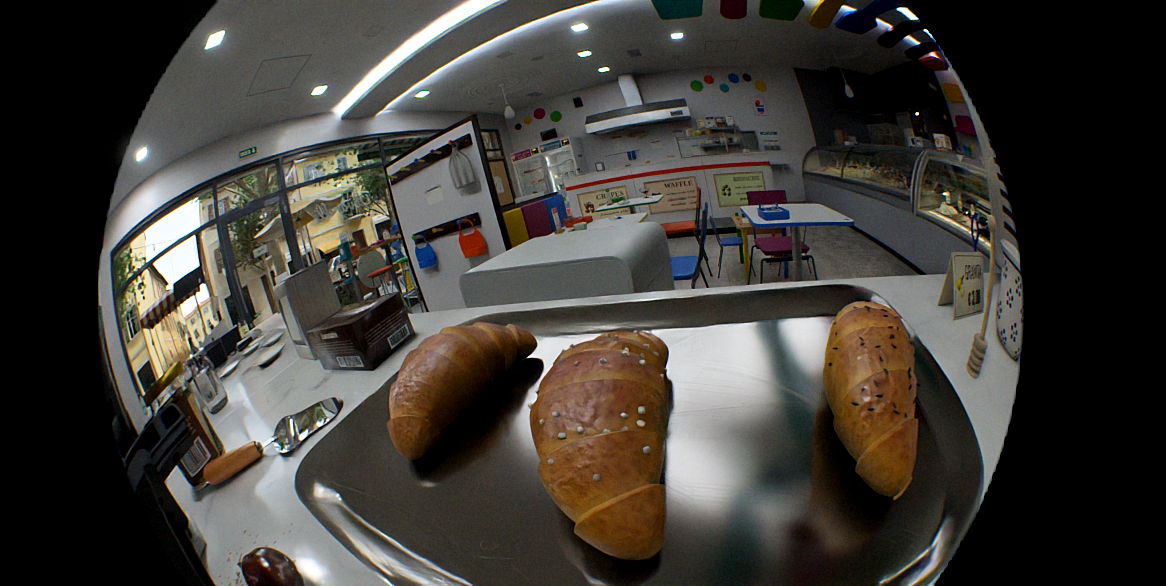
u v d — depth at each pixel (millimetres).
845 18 934
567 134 6541
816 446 103
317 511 109
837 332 109
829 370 105
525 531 115
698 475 120
